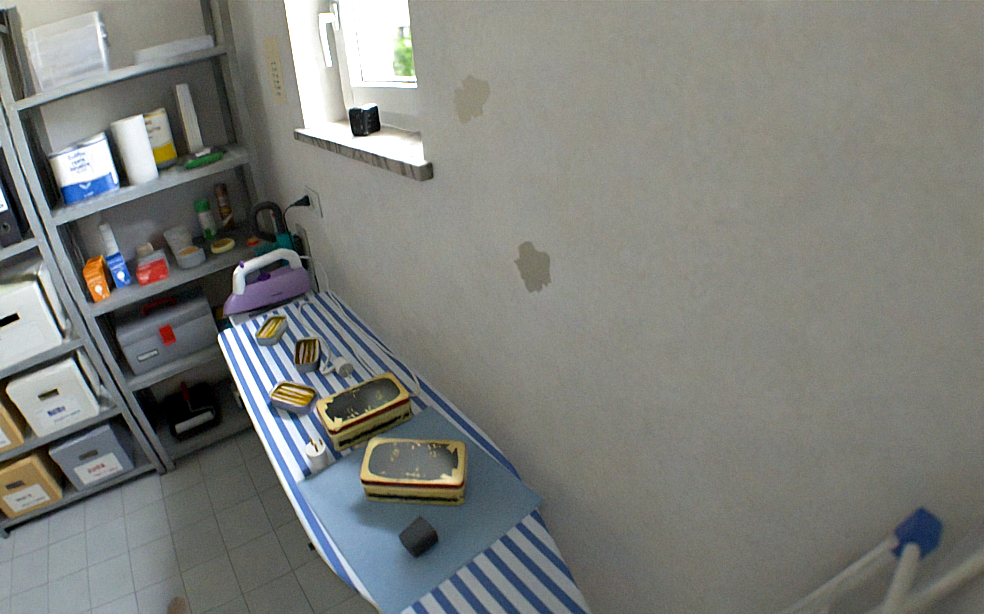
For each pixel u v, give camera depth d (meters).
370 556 0.610
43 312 1.340
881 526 0.275
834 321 0.299
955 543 0.206
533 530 0.620
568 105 0.483
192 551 1.463
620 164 0.452
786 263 0.328
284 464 0.782
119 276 1.552
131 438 1.888
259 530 1.553
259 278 1.316
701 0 0.312
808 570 0.353
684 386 0.465
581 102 0.466
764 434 0.385
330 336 1.131
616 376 0.556
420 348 1.065
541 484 0.801
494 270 0.714
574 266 0.562
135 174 1.431
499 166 0.620
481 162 0.651
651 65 0.379
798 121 0.282
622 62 0.404
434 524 0.651
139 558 1.419
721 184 0.362
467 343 0.866
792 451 0.358
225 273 2.099
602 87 0.436
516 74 0.531
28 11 1.246
